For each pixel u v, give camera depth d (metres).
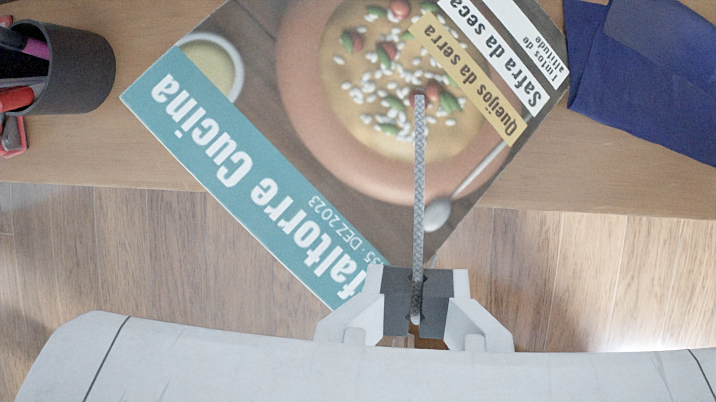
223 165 0.298
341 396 0.111
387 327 0.164
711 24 0.357
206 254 1.233
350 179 0.322
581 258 1.140
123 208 1.239
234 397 0.110
